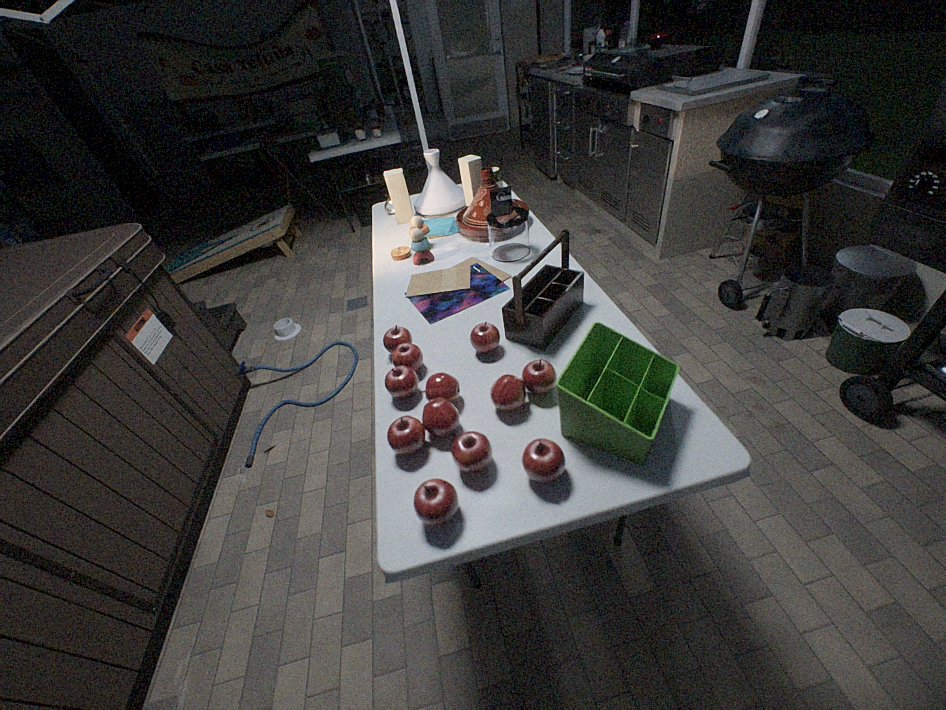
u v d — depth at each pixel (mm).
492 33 4987
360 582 1327
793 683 982
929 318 1232
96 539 1143
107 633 1105
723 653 1046
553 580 1241
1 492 948
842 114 1541
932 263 1229
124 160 5351
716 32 6376
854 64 5600
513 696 1047
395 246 1550
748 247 1950
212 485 1696
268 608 1309
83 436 1185
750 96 1994
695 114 1992
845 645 1020
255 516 1579
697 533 1279
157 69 3897
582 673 1061
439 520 625
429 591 1273
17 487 984
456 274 1290
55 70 4585
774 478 1374
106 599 1127
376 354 1049
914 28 6900
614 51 2707
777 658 1022
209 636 1271
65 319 1194
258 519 1567
